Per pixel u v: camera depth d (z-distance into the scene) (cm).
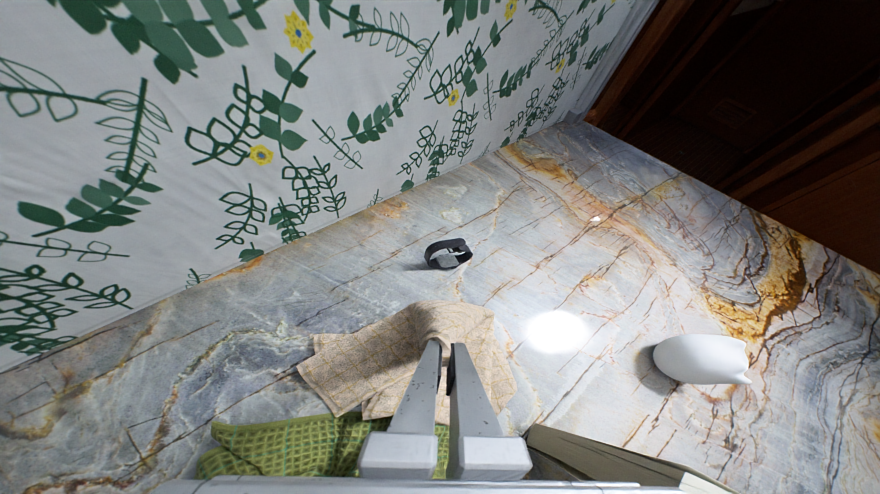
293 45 19.5
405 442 7.1
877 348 44.7
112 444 23.4
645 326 38.8
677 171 59.4
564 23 36.3
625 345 36.7
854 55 176.1
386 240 38.0
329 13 19.4
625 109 241.6
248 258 32.8
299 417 26.2
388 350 28.5
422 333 17.4
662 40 110.2
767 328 42.6
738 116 227.9
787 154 151.3
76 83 14.8
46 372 24.9
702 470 30.9
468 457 6.9
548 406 31.2
